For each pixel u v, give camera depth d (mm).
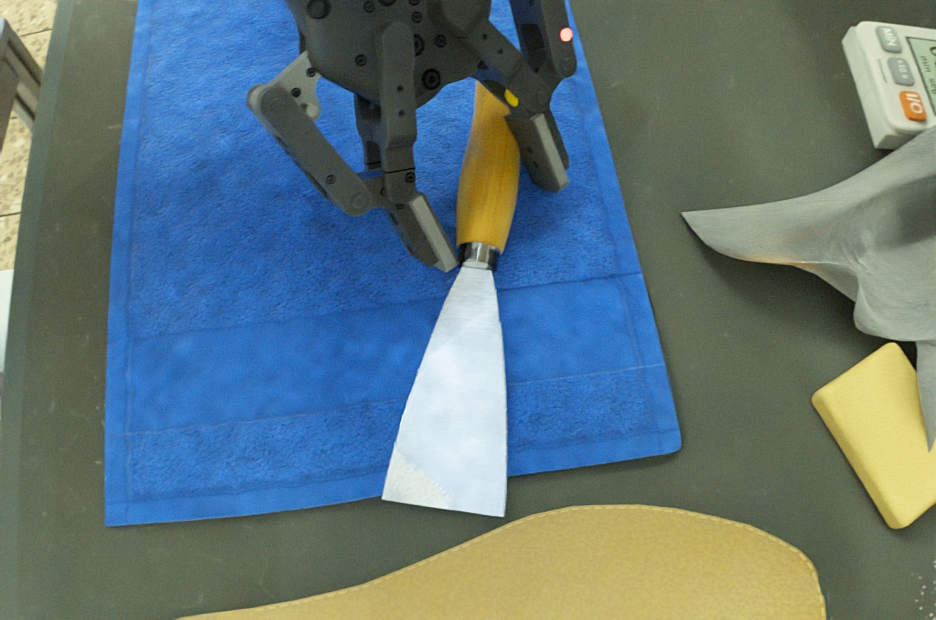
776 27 387
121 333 315
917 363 283
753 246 312
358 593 265
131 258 329
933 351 285
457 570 273
